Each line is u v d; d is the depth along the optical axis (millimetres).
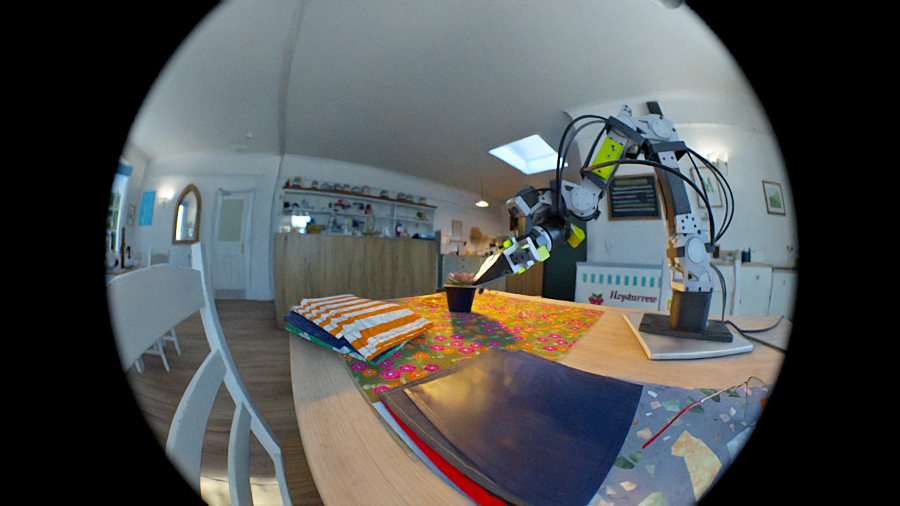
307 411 122
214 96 802
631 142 295
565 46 1042
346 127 2559
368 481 71
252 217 2728
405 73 1631
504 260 336
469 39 1177
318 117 2155
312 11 546
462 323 412
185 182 1508
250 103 1326
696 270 191
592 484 54
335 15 690
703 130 755
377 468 84
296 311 297
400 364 236
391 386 186
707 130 707
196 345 831
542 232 369
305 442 88
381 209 4510
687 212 201
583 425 110
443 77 1725
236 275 2544
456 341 319
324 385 167
